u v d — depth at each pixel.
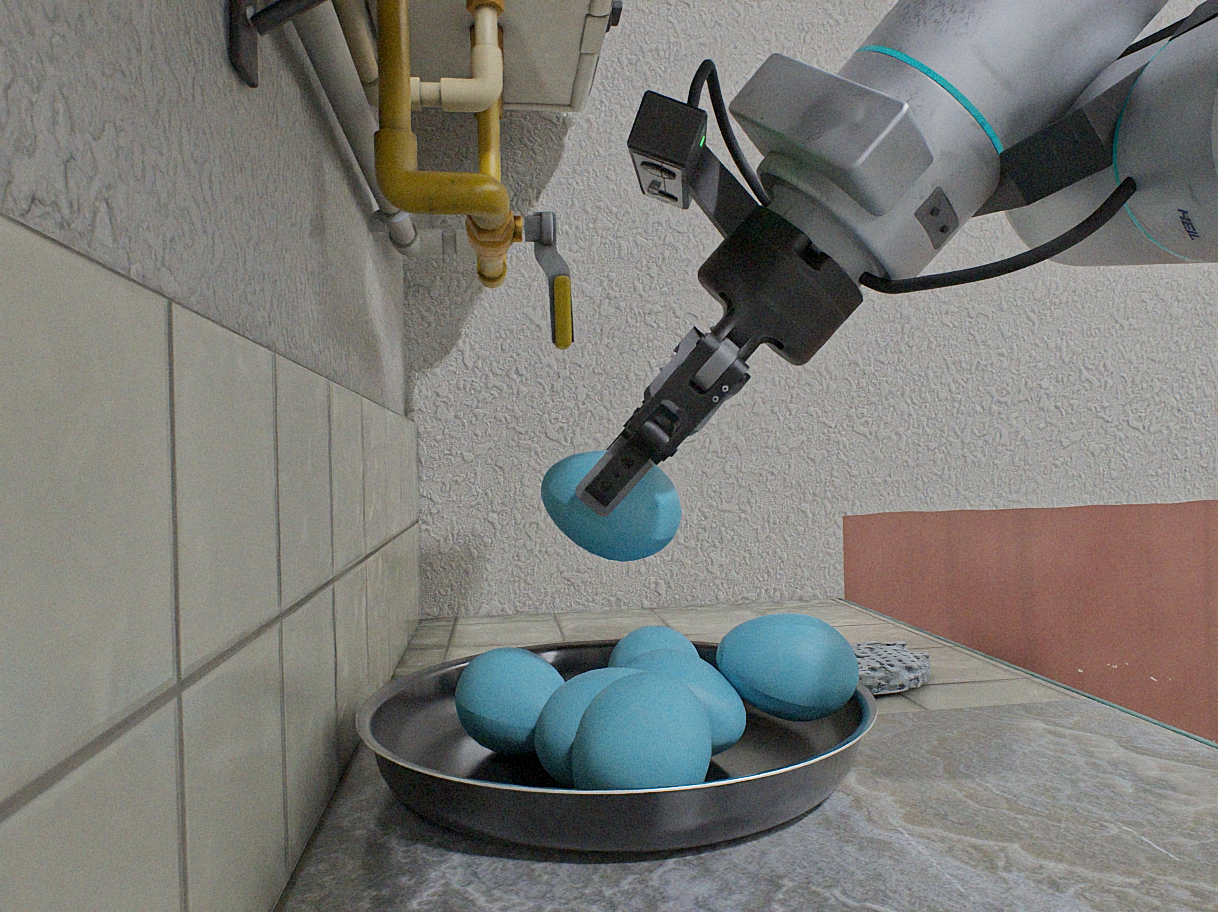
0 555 0.150
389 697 0.482
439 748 0.489
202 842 0.245
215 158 0.308
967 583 1.022
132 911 0.198
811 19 0.999
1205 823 0.367
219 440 0.270
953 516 1.020
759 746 0.479
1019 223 0.448
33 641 0.159
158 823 0.214
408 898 0.322
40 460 0.164
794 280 0.395
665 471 0.973
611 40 0.967
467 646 0.782
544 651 0.589
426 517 0.936
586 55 0.776
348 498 0.499
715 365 0.374
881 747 0.477
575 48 0.768
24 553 0.157
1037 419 1.037
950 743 0.480
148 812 0.209
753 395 0.987
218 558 0.266
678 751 0.339
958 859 0.342
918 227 0.384
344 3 0.484
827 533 0.999
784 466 0.992
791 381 0.994
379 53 0.492
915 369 1.015
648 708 0.343
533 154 0.954
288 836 0.342
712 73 0.439
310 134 0.472
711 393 0.377
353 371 0.598
